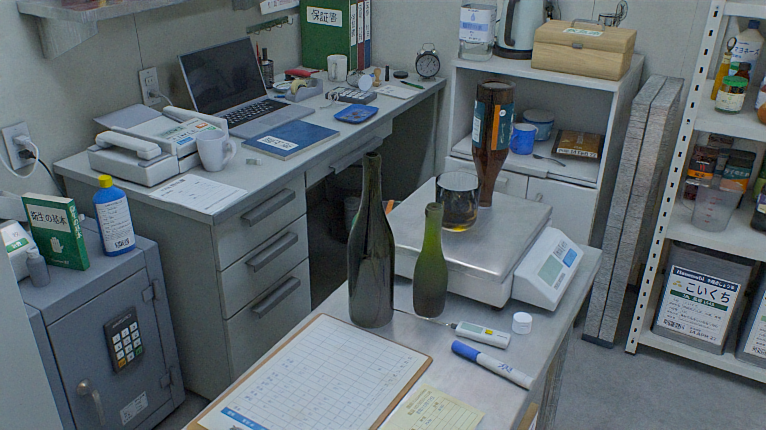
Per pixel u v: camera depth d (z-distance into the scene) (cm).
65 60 184.9
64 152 192.0
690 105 183.1
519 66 211.0
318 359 103.1
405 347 106.1
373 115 226.9
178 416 199.0
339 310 115.1
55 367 154.5
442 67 267.8
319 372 100.5
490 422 92.5
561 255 122.4
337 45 265.3
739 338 215.7
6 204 157.0
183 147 180.1
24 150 178.9
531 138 225.3
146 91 211.8
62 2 167.0
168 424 196.1
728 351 215.2
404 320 112.8
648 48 225.6
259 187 176.0
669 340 219.8
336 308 115.6
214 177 181.1
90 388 161.7
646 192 203.2
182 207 166.2
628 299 255.5
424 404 94.7
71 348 157.2
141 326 176.1
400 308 115.9
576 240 221.9
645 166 200.5
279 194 184.1
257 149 196.5
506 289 113.1
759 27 206.7
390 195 301.7
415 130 280.0
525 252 120.8
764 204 195.9
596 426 197.6
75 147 194.9
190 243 172.5
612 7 225.9
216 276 173.1
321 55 271.3
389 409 94.0
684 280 209.2
